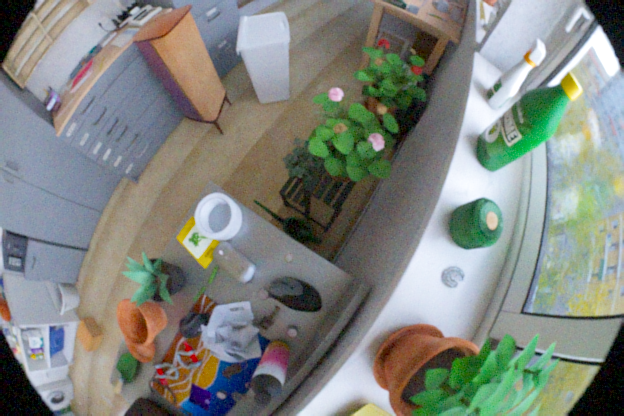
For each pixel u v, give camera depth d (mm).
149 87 1009
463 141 344
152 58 736
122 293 1129
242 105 1530
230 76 1620
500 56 390
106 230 1252
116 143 991
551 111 150
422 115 1128
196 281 460
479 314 261
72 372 717
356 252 803
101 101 735
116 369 351
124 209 1303
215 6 991
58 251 827
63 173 759
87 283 1112
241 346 390
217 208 509
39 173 547
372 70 689
